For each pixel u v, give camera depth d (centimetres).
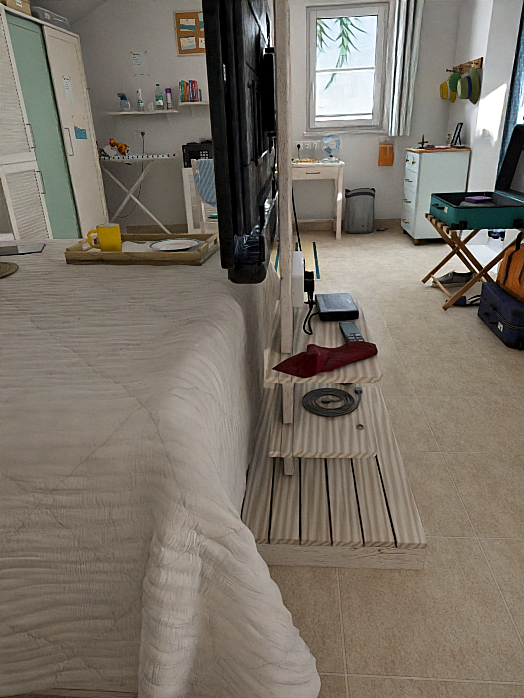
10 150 343.8
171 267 164.4
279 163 117.1
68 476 81.9
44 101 402.7
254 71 104.8
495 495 158.2
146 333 111.9
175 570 79.3
